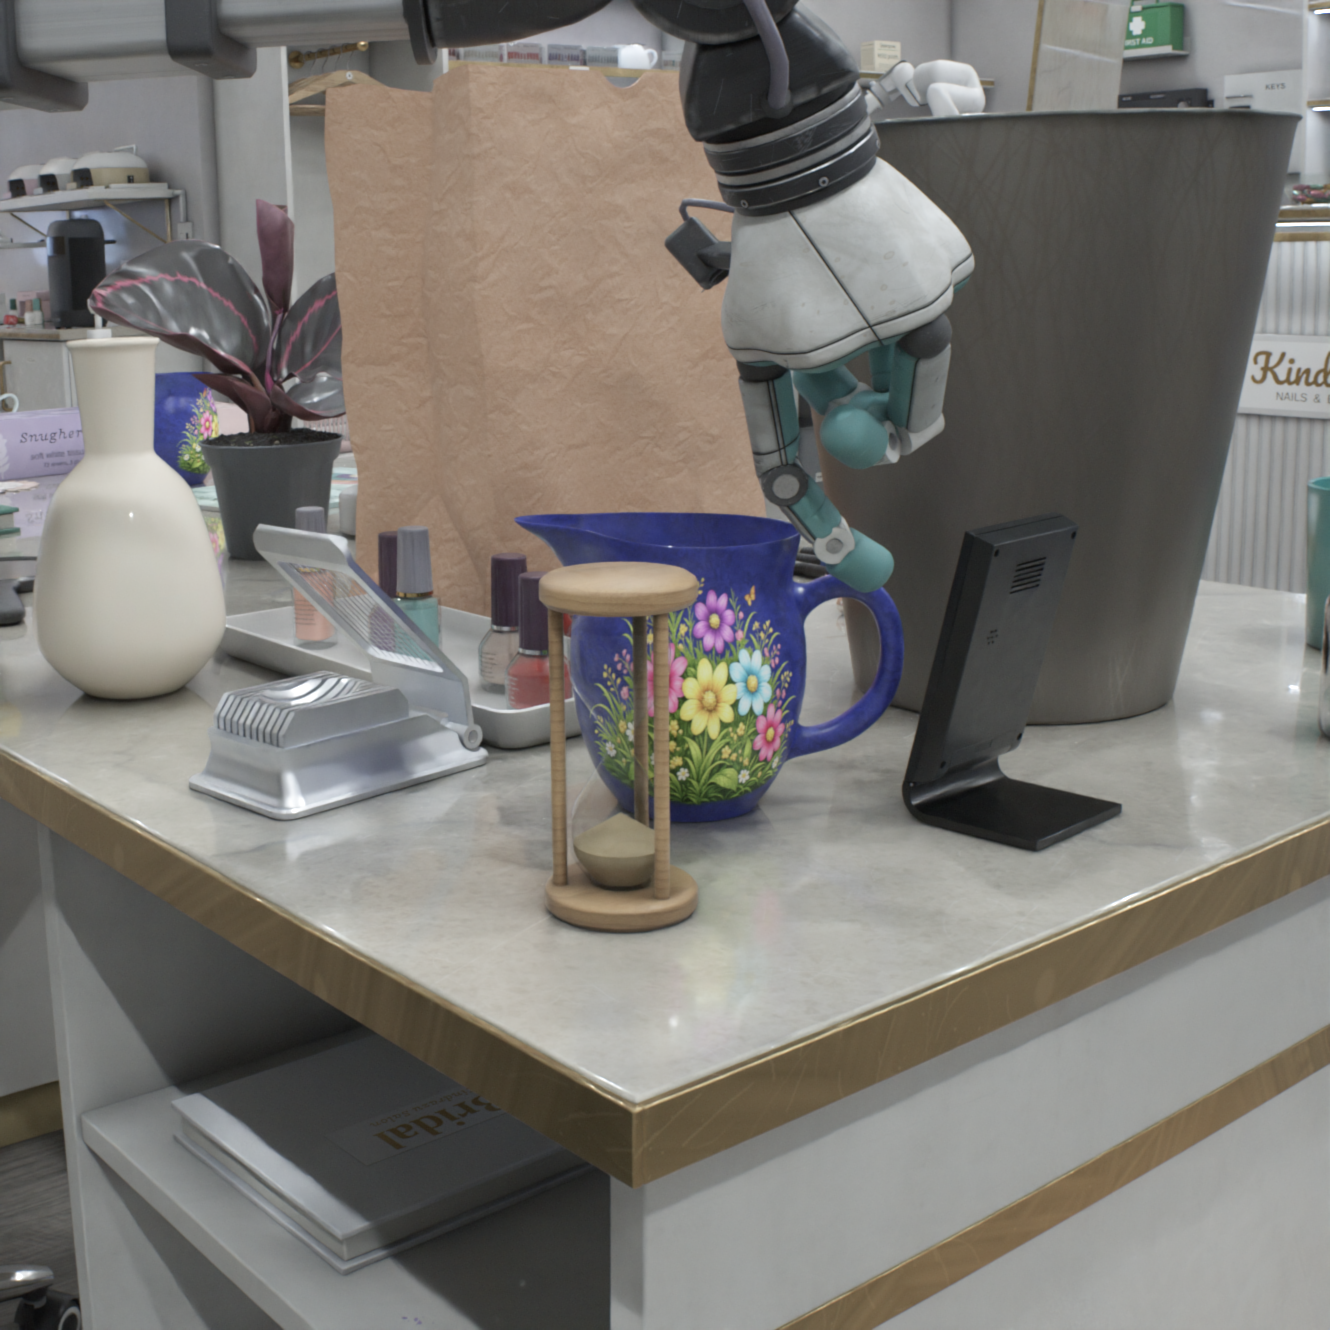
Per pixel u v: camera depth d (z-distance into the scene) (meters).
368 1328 0.769
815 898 0.638
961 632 0.688
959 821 0.701
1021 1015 0.588
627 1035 0.533
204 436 1.890
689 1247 0.568
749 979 0.569
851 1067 0.539
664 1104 0.494
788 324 0.617
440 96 1.084
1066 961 0.599
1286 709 0.857
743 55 0.587
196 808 0.774
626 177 1.132
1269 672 0.931
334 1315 0.780
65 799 0.814
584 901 0.619
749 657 0.699
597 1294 0.788
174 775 0.826
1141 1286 0.740
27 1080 2.004
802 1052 0.525
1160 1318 0.755
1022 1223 0.676
